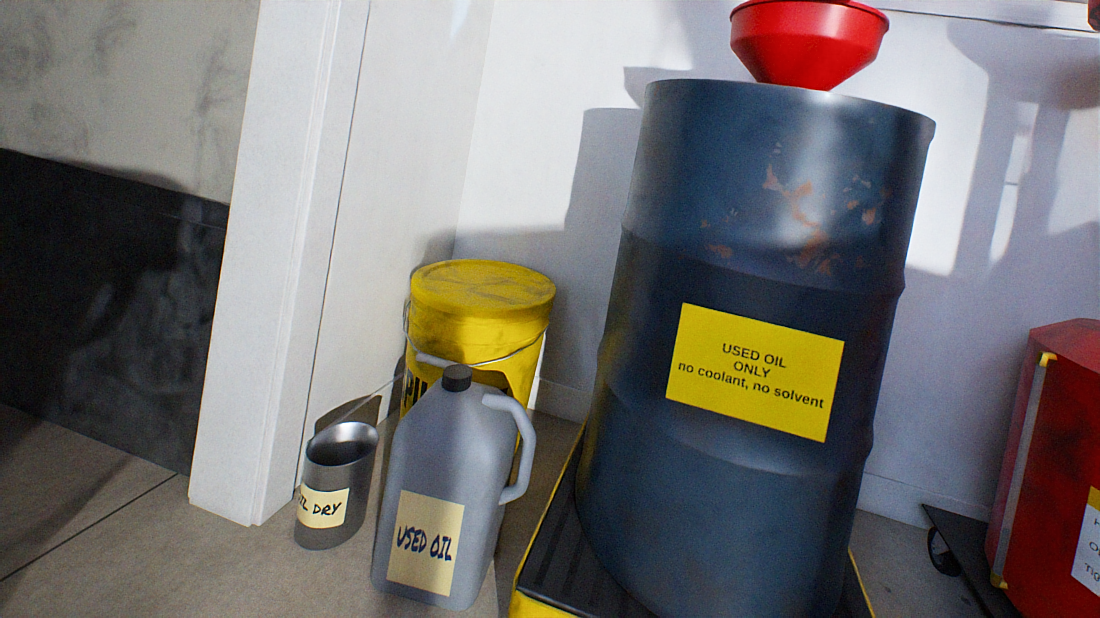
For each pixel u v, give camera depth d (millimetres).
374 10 797
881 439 1014
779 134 569
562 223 1159
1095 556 601
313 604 639
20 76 879
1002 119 968
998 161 969
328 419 869
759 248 573
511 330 875
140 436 821
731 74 1077
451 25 1027
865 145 564
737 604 581
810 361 560
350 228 835
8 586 598
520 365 910
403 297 1036
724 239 589
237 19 779
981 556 805
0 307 890
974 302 978
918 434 999
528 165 1176
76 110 851
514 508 857
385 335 996
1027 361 758
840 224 566
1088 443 627
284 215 717
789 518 581
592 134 1143
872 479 1008
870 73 1018
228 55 782
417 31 918
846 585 702
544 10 1168
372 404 979
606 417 705
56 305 861
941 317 991
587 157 1146
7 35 885
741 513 578
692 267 607
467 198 1210
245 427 732
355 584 675
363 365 941
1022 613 669
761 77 645
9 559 629
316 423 840
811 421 559
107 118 836
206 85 792
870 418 640
